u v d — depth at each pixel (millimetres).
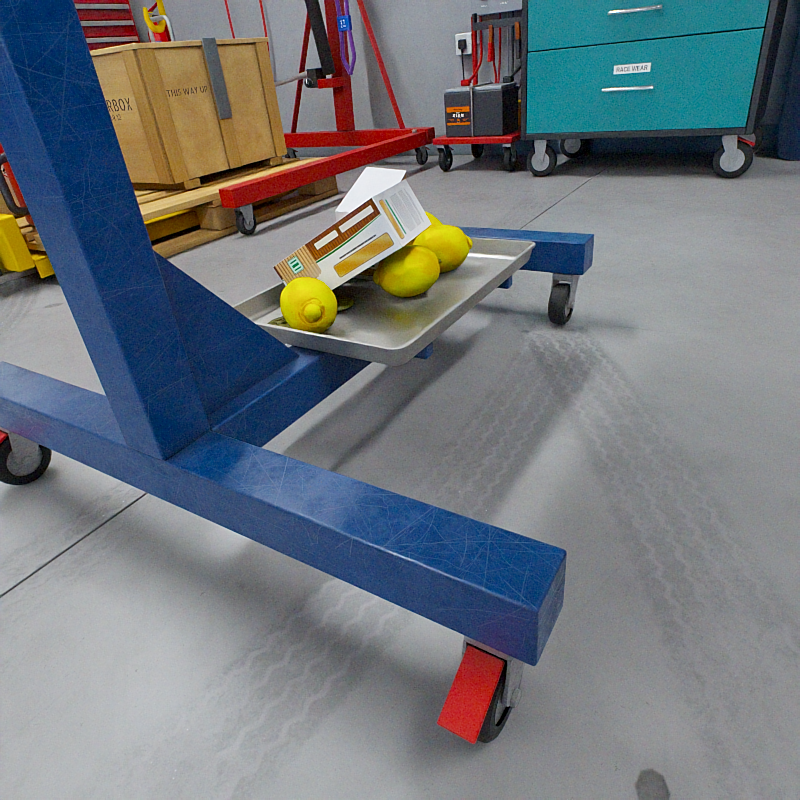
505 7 2487
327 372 733
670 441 761
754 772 417
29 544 708
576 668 499
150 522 721
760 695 464
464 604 401
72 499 778
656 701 468
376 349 655
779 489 664
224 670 531
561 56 2054
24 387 719
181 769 458
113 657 555
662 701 468
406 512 454
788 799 401
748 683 474
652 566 587
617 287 1242
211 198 1916
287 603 591
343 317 811
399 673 511
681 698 468
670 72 1908
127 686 526
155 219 1929
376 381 982
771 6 1703
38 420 671
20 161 429
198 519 717
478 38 2708
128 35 3617
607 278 1293
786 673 478
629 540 620
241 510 510
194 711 499
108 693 522
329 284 809
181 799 439
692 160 2335
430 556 411
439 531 432
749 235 1455
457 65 2835
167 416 539
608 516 653
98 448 616
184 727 488
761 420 782
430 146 3107
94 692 524
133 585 633
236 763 458
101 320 480
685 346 983
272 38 3307
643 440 769
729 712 455
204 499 539
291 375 678
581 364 964
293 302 717
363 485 488
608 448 761
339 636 551
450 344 1079
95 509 755
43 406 670
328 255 785
